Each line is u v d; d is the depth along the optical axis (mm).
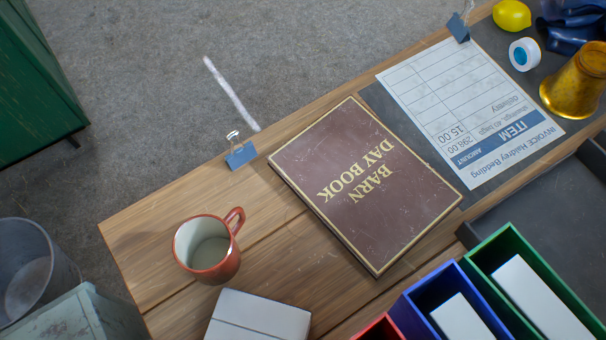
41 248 1434
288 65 1809
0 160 1491
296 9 1940
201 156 1638
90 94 1770
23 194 1588
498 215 718
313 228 721
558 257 687
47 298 1231
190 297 678
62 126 1529
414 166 738
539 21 888
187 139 1670
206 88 1770
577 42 815
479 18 905
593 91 746
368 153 750
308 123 807
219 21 1921
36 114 1433
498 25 874
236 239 716
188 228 646
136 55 1850
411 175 731
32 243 1402
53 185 1601
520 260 403
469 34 860
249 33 1888
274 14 1931
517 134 786
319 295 675
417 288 401
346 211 707
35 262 1468
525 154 769
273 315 620
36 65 1305
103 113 1729
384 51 1829
